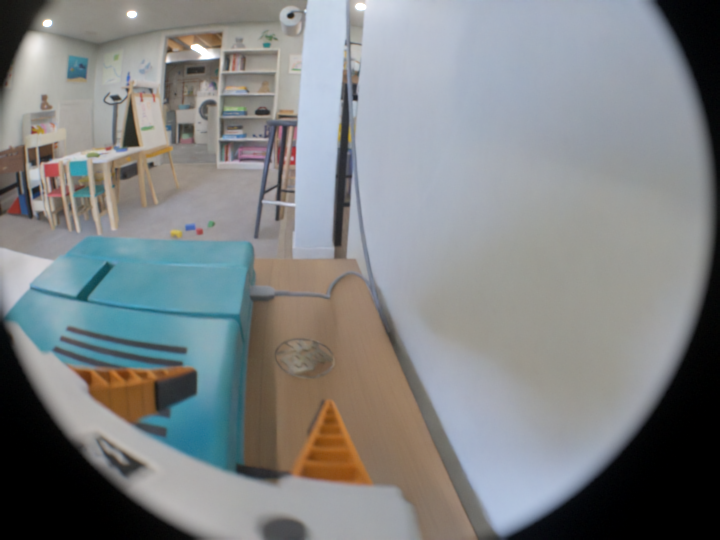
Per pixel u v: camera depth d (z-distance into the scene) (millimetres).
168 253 246
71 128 2689
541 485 62
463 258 169
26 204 1344
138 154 1869
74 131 2777
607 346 63
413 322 239
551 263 99
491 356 130
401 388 192
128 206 1997
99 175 1855
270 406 166
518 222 122
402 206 277
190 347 143
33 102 1720
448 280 186
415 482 112
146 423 83
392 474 119
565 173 92
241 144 3733
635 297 56
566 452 60
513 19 110
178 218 1879
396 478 116
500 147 135
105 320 140
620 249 65
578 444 56
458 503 92
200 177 3111
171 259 237
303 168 1288
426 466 123
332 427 77
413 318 239
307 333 250
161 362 124
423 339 216
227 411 110
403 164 275
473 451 122
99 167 1412
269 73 3520
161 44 3169
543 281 102
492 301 137
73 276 171
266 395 175
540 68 100
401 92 277
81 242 229
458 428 144
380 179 350
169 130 6190
